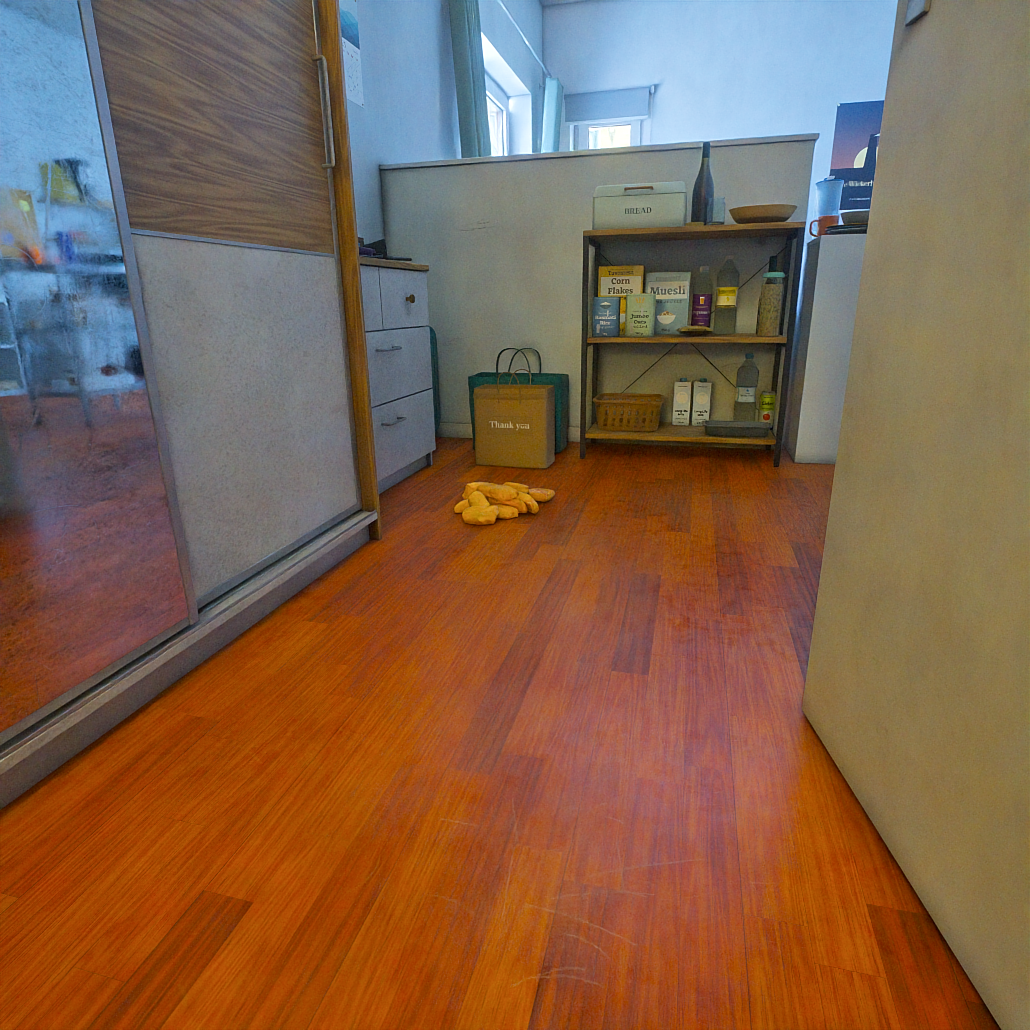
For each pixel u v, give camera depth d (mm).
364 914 719
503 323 3078
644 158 2725
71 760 972
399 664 1221
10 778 887
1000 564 589
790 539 1825
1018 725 566
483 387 2759
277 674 1193
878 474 808
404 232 3068
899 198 758
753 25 5311
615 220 2569
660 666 1200
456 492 2334
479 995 632
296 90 1431
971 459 630
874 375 818
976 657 622
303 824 846
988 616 605
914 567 728
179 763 963
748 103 5479
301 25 1433
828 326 2507
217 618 1227
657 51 5532
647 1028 601
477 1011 618
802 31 5242
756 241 2712
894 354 770
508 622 1375
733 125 5553
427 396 2601
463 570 1648
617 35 5571
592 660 1224
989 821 603
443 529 1951
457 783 914
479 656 1244
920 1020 603
